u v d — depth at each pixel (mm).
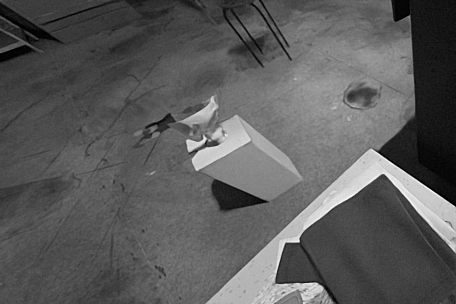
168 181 1107
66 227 965
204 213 1016
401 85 1535
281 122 1338
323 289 268
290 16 2142
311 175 1136
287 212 1026
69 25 1879
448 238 293
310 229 275
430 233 281
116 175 1124
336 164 1174
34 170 1137
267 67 1657
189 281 858
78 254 901
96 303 805
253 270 279
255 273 277
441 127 694
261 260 286
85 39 1955
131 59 1746
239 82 1557
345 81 1558
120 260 893
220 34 1955
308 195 1075
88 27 1955
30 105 1438
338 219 282
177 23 2098
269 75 1600
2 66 1723
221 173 765
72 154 1199
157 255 909
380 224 284
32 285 830
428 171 1157
